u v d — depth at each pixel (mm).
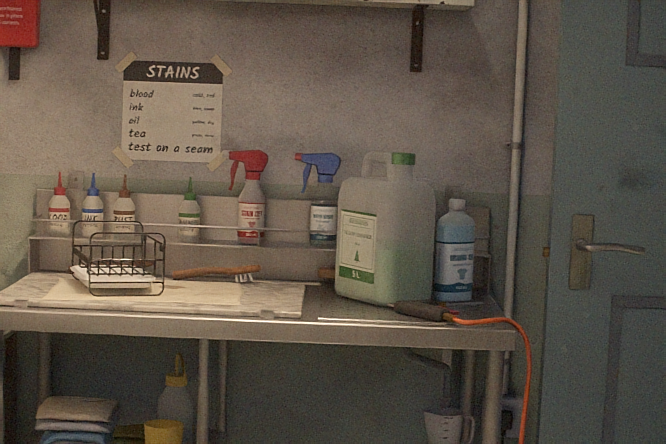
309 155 2935
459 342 2501
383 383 3068
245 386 3069
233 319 2500
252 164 2934
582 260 2818
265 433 3080
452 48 2993
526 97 3003
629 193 2809
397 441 3082
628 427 2858
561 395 2852
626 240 2819
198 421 2550
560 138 2798
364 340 2501
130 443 2879
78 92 3004
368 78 3000
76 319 2498
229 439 3082
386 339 2501
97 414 2666
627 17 2773
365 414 3075
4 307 2515
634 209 2812
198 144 3014
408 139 3013
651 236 2818
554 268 2825
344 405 3073
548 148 3015
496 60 2995
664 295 2830
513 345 2502
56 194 2937
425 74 2999
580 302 2832
